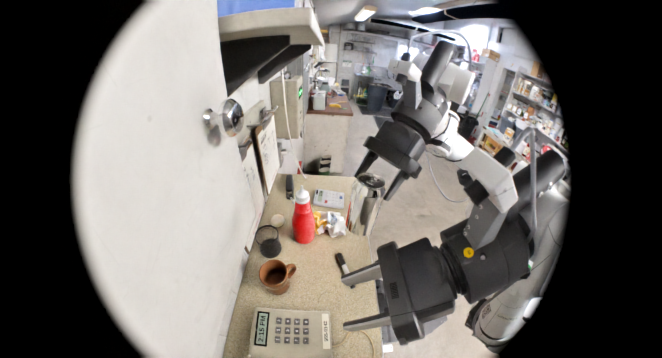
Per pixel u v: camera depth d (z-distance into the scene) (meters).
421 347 0.931
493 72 2.666
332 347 0.390
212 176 0.159
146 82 0.071
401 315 0.136
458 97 0.253
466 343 0.868
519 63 1.920
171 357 0.073
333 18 3.460
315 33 0.201
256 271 0.570
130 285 0.062
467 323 0.244
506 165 0.087
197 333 0.113
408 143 0.280
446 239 0.156
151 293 0.076
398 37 4.298
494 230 0.107
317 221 0.720
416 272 0.161
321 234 0.706
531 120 1.832
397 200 2.172
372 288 0.538
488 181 0.082
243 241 0.237
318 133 2.203
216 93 0.150
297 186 0.927
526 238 0.103
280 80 0.736
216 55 0.136
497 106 3.533
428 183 2.465
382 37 4.642
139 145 0.075
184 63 0.099
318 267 0.597
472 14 1.267
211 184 0.158
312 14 0.135
